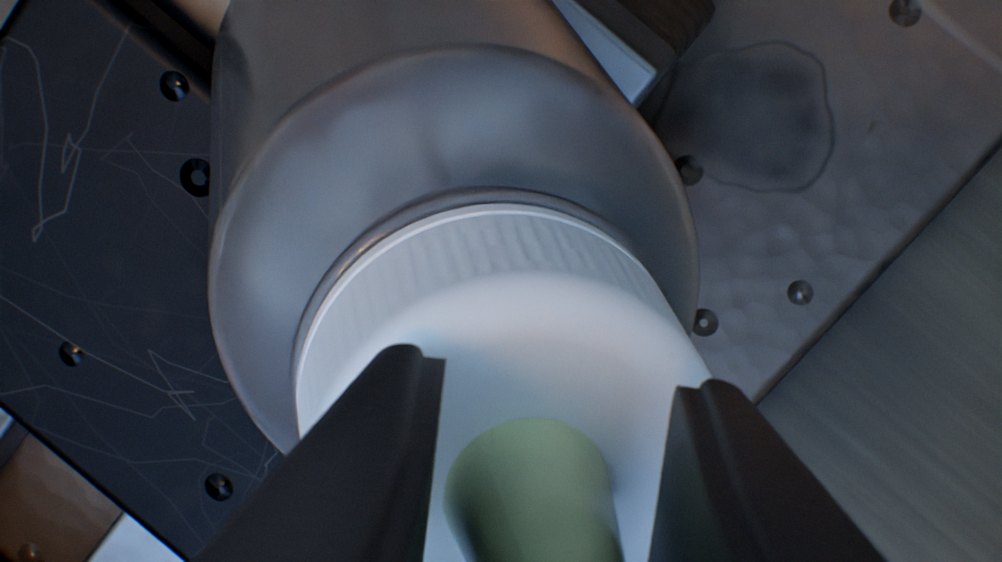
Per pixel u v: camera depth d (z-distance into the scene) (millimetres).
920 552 234
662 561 75
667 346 81
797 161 212
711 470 67
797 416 232
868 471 232
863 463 232
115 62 171
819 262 215
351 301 85
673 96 213
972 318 222
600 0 175
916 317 224
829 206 213
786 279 217
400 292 82
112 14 170
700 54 211
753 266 217
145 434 184
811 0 206
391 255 86
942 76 205
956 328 223
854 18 205
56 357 184
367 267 87
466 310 79
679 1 195
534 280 80
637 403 81
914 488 231
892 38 205
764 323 219
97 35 171
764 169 213
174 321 179
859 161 210
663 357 81
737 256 217
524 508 75
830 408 230
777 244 216
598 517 75
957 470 229
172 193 174
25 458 215
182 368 180
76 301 181
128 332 181
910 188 210
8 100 176
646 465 83
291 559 54
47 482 215
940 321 223
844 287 215
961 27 202
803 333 218
